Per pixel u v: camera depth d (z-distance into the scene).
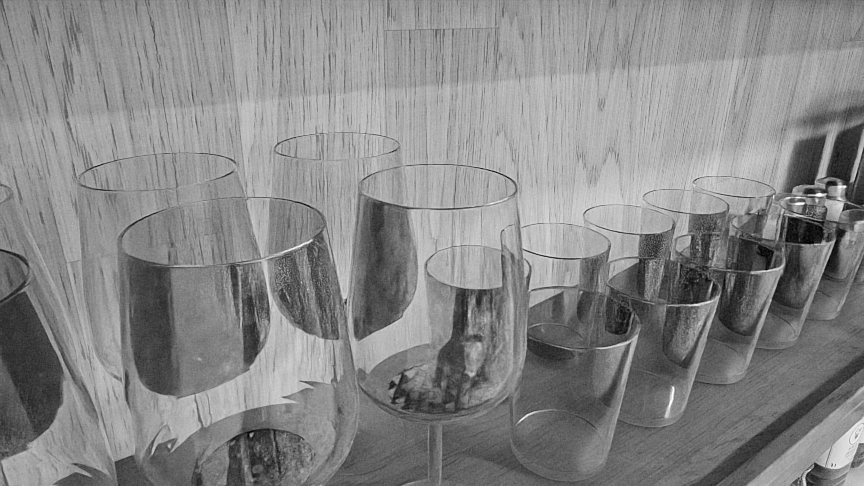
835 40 0.762
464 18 0.414
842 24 0.760
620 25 0.512
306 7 0.347
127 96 0.306
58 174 0.298
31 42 0.276
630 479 0.349
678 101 0.597
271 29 0.339
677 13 0.553
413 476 0.351
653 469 0.357
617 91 0.536
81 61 0.290
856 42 0.800
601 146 0.547
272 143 0.360
